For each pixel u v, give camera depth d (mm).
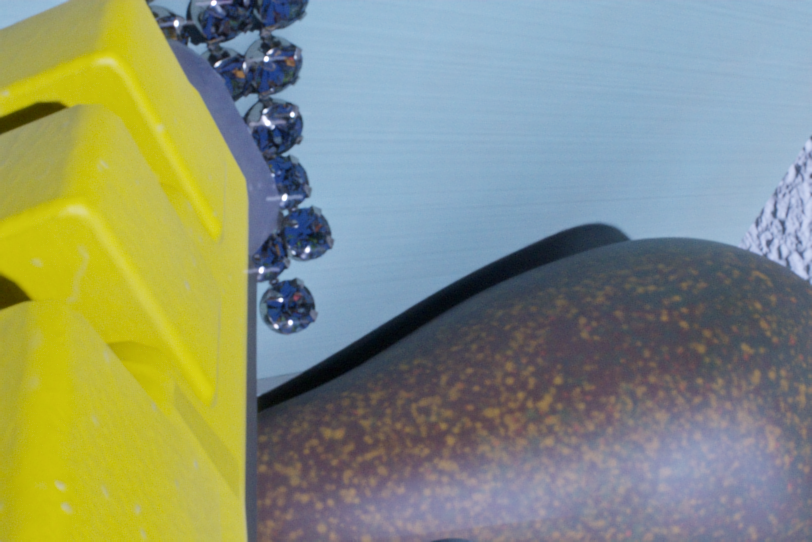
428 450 175
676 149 229
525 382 180
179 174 55
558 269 200
